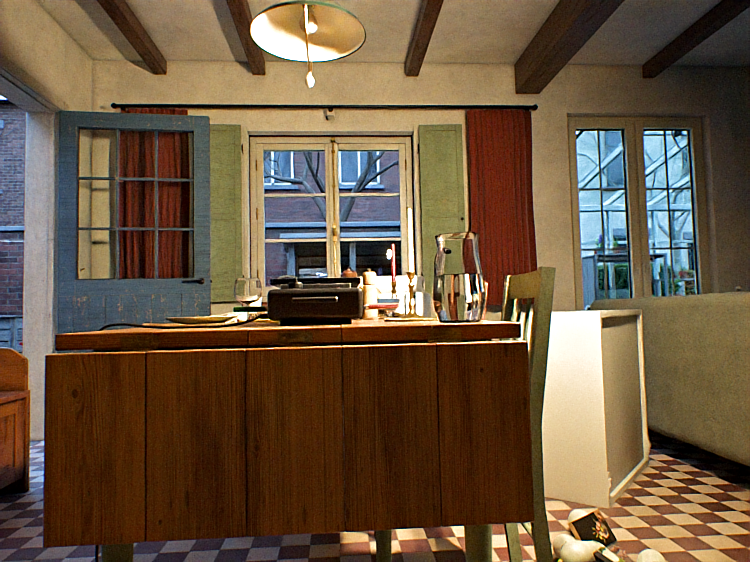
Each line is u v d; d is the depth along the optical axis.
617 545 1.799
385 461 0.984
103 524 0.944
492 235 4.116
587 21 3.313
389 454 0.985
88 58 4.113
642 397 2.736
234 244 4.122
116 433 0.954
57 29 3.659
